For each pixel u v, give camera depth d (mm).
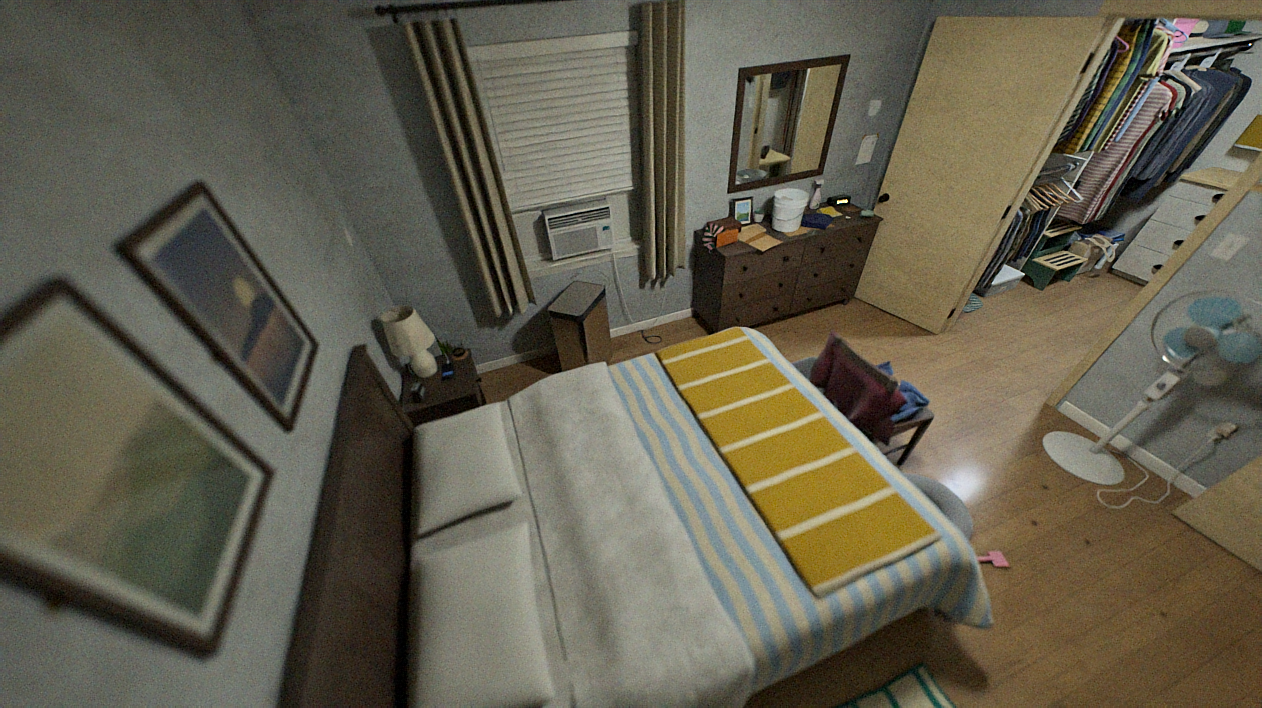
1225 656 1818
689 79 2649
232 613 913
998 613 1984
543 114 2521
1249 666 1789
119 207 929
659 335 3696
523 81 2386
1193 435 2289
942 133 2884
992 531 2270
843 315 3767
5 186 716
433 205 2581
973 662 1850
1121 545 2181
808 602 1477
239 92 1609
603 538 1662
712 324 3519
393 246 2644
